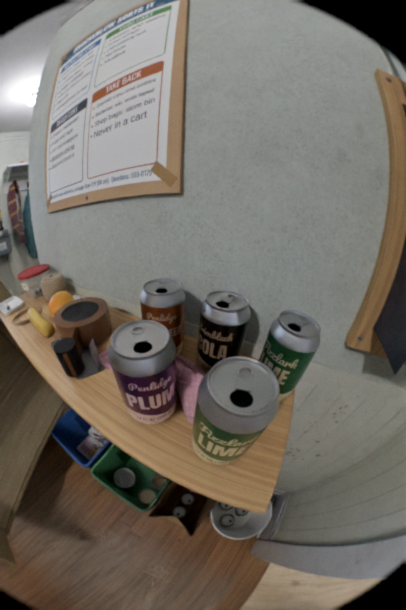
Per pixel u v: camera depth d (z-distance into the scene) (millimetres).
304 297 235
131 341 168
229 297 247
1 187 1058
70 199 353
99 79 159
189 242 284
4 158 908
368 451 261
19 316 397
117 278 403
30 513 397
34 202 455
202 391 132
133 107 187
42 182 391
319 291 220
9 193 1132
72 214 384
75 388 246
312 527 247
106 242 370
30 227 1493
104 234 362
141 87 159
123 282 399
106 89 173
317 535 197
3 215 1224
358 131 87
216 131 179
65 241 446
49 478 643
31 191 440
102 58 118
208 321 229
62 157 302
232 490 139
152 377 156
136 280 377
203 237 270
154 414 189
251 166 188
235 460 156
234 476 154
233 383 131
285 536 316
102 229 359
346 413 264
